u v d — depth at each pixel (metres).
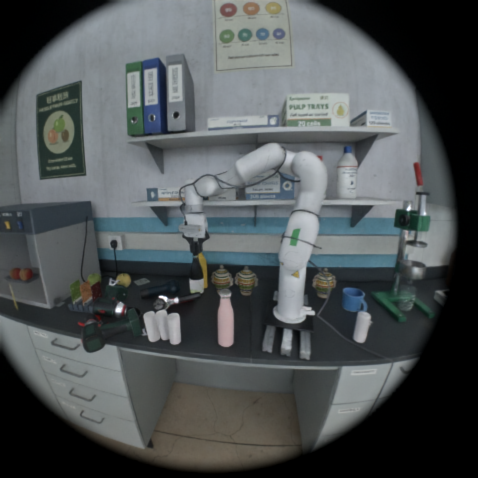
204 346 0.714
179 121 0.869
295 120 0.856
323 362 0.614
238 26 1.004
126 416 0.846
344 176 0.909
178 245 1.236
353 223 1.072
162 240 1.246
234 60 1.044
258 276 1.220
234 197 0.988
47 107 1.265
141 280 1.243
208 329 0.804
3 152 1.259
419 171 0.819
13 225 0.870
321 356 0.636
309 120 0.844
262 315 0.882
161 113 0.888
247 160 0.741
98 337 0.672
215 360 0.724
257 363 0.651
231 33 1.017
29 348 0.880
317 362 0.618
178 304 0.985
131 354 0.864
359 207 1.007
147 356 1.009
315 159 0.639
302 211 0.653
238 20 0.997
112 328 0.725
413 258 1.066
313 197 0.681
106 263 1.375
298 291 0.756
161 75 0.870
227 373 1.374
